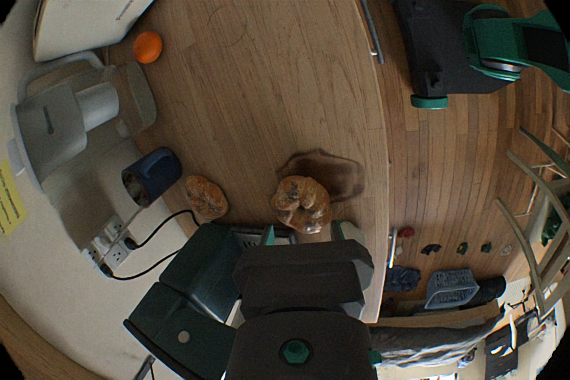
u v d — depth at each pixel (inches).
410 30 21.53
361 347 2.88
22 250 5.05
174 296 9.71
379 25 28.00
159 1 7.22
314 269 5.55
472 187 36.45
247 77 8.85
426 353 50.52
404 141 39.07
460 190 38.45
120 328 11.65
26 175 6.23
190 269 11.50
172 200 16.96
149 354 13.22
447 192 40.36
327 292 4.66
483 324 37.44
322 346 2.75
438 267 53.53
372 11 26.75
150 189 11.16
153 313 8.66
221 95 9.81
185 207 16.69
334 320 3.33
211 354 6.47
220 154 12.01
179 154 13.33
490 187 33.73
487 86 20.01
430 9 17.81
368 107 7.80
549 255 9.53
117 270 13.39
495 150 29.13
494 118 26.00
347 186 10.26
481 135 29.69
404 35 24.13
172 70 9.79
